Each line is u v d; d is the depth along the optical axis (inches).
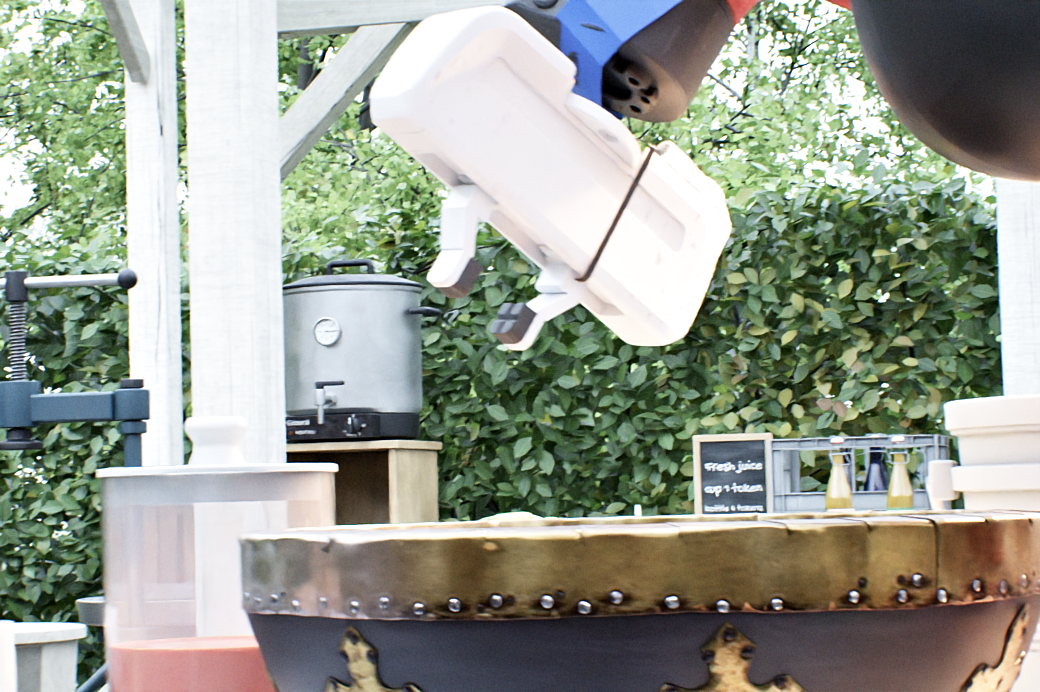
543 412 268.47
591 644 32.21
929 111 36.27
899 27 36.04
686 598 32.00
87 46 1080.19
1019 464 48.74
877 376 261.32
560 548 32.18
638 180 49.25
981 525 33.85
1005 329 223.03
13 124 1292.48
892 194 261.25
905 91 36.43
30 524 282.02
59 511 280.87
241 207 132.39
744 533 32.13
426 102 46.90
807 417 261.42
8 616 284.03
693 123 788.40
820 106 894.33
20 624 159.39
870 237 263.71
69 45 1308.99
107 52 1058.84
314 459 261.25
